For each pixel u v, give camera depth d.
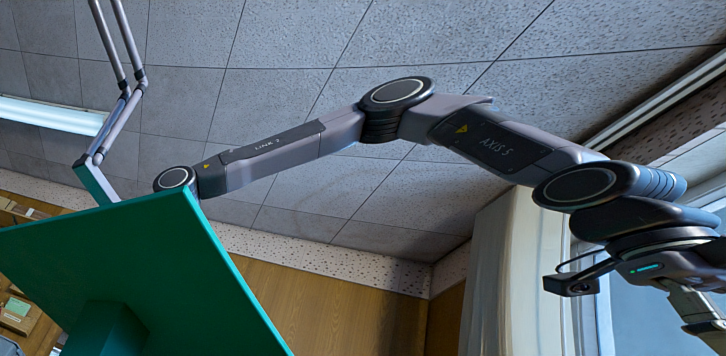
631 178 0.526
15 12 2.730
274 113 2.424
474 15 1.867
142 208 0.442
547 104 2.011
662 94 1.850
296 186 2.739
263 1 2.060
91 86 2.855
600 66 1.886
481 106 0.659
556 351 1.752
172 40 2.362
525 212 2.083
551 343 1.768
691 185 1.893
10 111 3.364
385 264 2.867
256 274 2.992
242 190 2.950
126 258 0.547
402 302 2.722
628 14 1.773
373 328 2.656
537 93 1.992
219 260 0.452
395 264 2.856
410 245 2.767
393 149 2.339
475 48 1.937
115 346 0.649
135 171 3.296
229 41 2.239
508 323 1.842
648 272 0.503
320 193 2.710
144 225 0.465
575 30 1.830
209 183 0.828
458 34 1.920
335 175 2.573
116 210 0.468
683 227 0.505
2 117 3.497
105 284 0.649
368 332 2.647
